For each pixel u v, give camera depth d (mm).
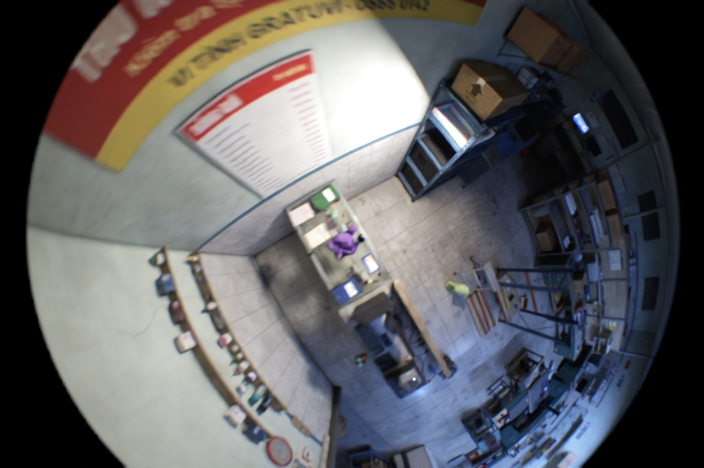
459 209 2665
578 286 1484
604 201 846
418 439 1979
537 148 2719
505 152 1921
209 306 1080
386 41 557
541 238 2367
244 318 1569
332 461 824
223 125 580
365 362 2255
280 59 466
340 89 773
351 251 1601
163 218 743
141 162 393
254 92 535
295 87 624
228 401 704
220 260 1693
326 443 1064
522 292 2442
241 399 841
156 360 456
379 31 491
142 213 575
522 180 2780
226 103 498
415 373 1312
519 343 2277
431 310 2437
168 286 771
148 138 352
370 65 685
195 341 770
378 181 2603
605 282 1049
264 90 554
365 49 576
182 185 690
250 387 1015
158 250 886
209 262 1490
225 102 491
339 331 2395
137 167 389
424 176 2111
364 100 934
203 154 644
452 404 2126
